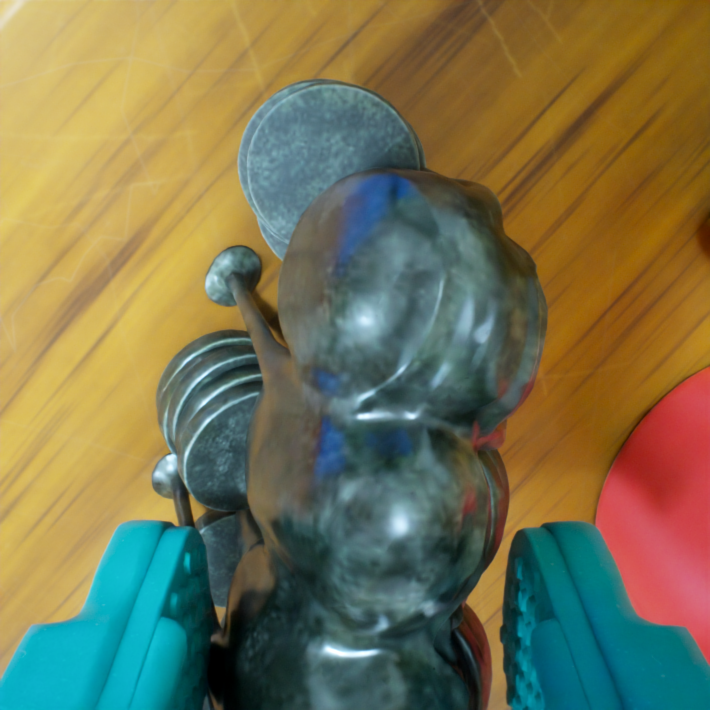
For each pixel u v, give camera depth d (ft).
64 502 0.495
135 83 0.402
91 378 0.466
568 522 0.332
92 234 0.429
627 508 0.607
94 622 0.262
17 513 0.487
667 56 0.500
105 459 0.492
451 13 0.441
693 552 0.521
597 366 0.596
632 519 0.598
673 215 0.559
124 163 0.419
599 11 0.470
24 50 0.376
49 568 0.513
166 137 0.420
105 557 0.306
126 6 0.384
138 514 0.518
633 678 0.236
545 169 0.507
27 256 0.422
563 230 0.532
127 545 0.310
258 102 0.429
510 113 0.481
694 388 0.611
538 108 0.486
